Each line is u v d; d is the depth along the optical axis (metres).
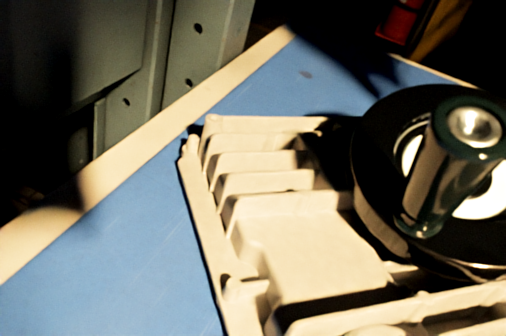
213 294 0.187
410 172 0.149
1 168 1.190
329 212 0.211
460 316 0.189
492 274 0.168
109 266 0.185
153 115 0.407
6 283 0.168
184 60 0.365
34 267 0.176
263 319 0.173
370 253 0.196
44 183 1.185
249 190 0.207
